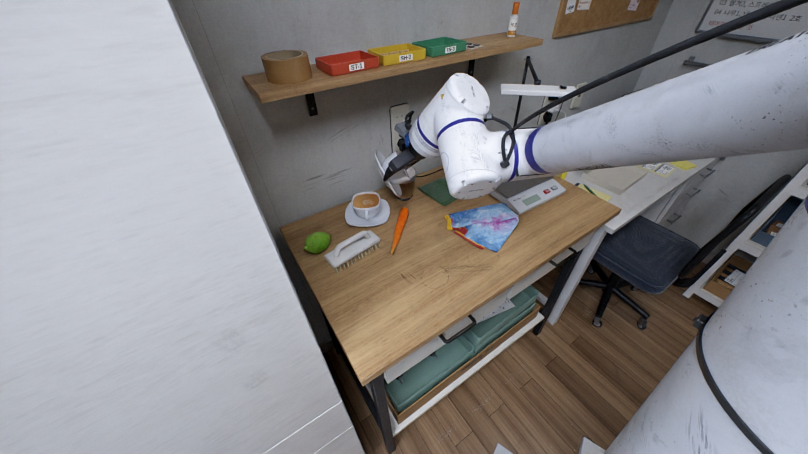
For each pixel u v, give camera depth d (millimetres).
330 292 797
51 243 259
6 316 269
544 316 1483
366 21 821
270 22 705
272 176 907
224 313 401
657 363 1484
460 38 1014
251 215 348
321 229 984
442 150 587
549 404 1356
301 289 1229
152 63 235
